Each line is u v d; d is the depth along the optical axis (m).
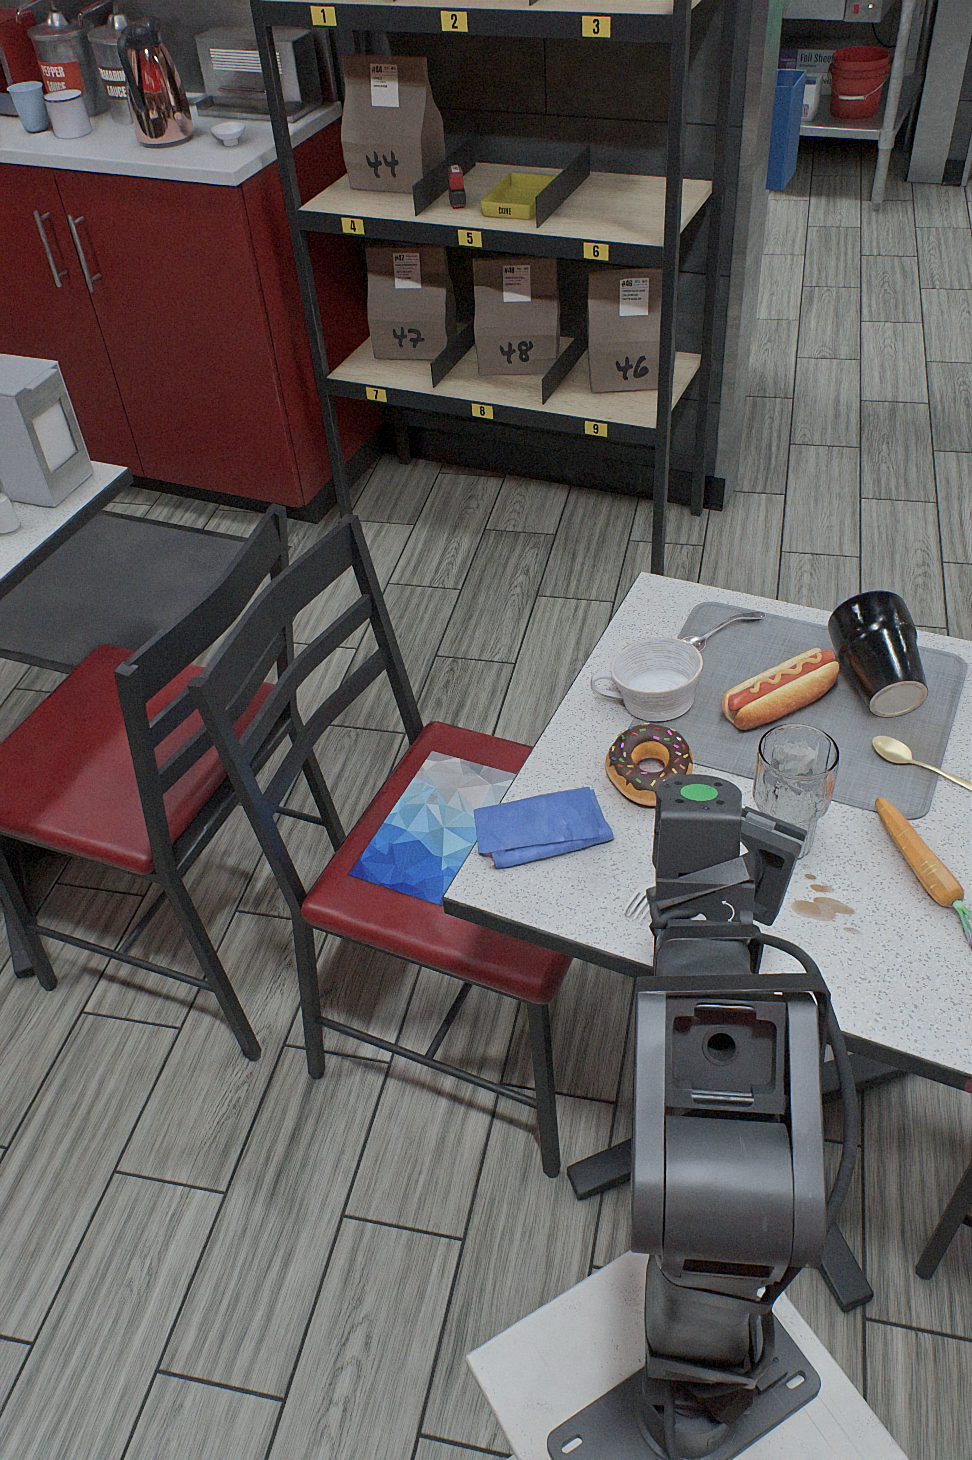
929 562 2.795
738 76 2.357
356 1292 1.667
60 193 2.639
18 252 2.800
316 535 3.050
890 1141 1.775
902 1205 1.705
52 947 2.142
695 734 1.356
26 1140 1.870
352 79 2.463
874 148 4.793
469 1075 1.702
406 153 2.478
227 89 2.642
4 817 1.723
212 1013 2.017
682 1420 0.782
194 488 3.185
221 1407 1.573
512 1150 1.803
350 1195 1.771
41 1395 1.599
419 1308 1.646
